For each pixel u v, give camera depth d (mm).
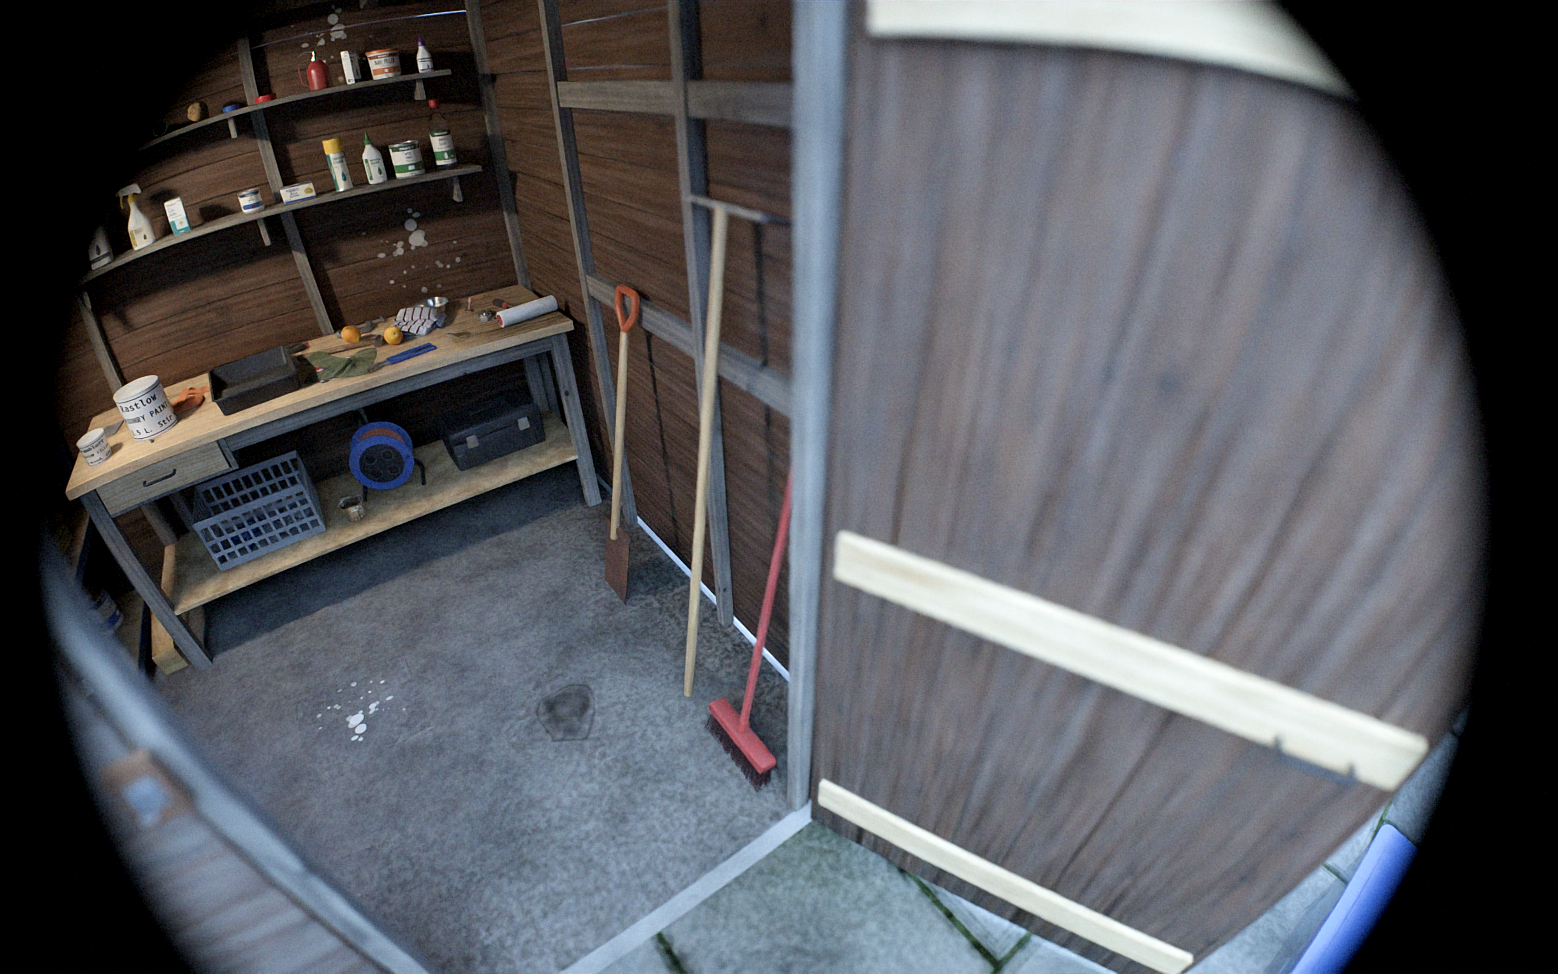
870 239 761
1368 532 620
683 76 1248
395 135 2179
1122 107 552
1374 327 525
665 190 1555
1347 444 592
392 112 2133
